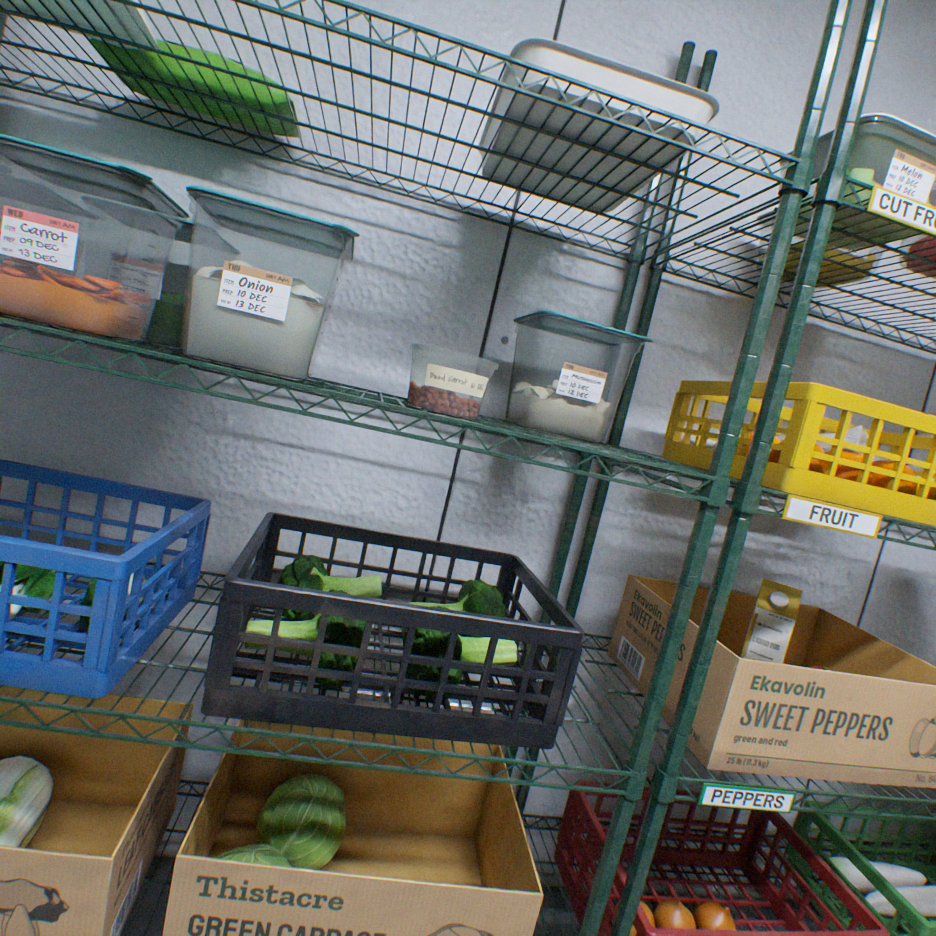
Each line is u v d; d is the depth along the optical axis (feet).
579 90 2.121
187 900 2.326
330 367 3.515
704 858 3.889
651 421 3.892
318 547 3.645
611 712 4.133
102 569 2.025
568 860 3.518
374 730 2.277
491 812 3.451
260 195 3.326
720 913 3.233
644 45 3.562
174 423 3.413
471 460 3.730
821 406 2.403
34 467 2.912
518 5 3.413
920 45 3.855
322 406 3.538
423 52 3.364
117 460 3.388
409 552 3.743
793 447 2.419
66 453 3.338
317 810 3.113
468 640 2.630
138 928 3.199
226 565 3.568
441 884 2.463
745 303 3.891
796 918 3.456
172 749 2.951
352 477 3.623
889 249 2.722
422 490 3.704
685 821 3.831
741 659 2.511
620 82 2.119
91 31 2.377
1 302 1.949
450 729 2.340
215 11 3.163
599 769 2.383
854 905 3.115
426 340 3.586
